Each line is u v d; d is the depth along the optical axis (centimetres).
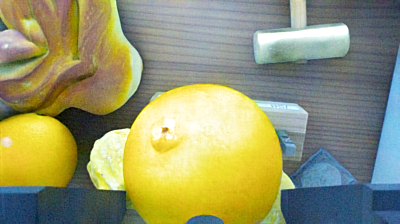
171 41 33.4
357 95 34.0
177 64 33.8
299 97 34.2
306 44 30.1
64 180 31.1
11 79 30.3
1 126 29.6
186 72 34.0
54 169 29.6
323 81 33.8
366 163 35.5
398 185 10.2
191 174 14.3
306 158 35.6
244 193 14.7
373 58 33.1
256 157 15.1
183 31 33.1
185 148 14.5
